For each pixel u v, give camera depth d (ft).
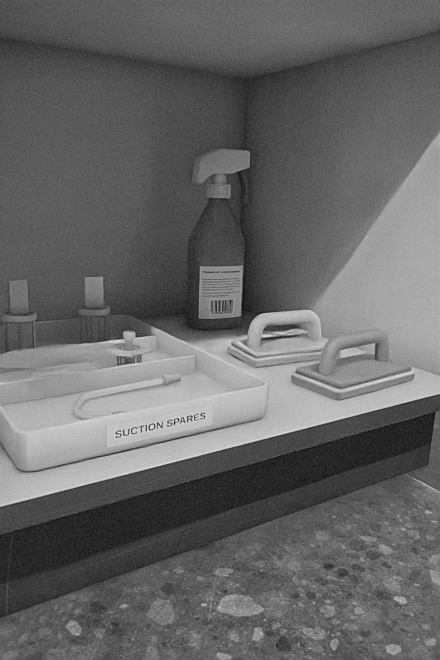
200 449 1.408
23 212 2.399
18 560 1.353
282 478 1.786
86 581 1.471
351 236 2.360
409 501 1.954
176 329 2.602
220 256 2.522
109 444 1.341
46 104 2.353
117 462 1.327
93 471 1.281
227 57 2.393
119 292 2.721
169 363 1.880
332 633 1.354
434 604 1.463
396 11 1.721
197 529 1.640
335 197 2.414
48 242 2.484
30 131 2.342
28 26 2.030
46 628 1.338
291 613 1.413
